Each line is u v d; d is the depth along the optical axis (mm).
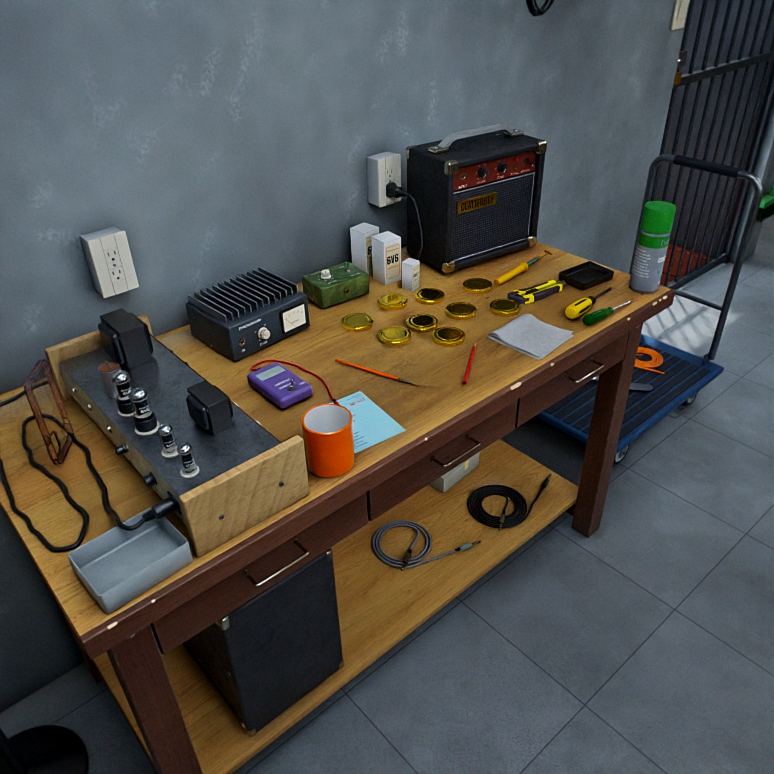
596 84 2137
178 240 1422
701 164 2248
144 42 1218
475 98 1816
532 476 2089
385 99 1622
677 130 2708
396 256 1638
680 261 3231
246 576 1067
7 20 1073
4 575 1480
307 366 1368
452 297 1598
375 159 1640
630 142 2404
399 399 1267
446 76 1717
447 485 2036
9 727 1598
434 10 1608
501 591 1886
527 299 1556
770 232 3899
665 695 1627
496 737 1553
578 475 2265
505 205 1696
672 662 1697
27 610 1556
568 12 1915
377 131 1646
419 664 1709
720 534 2038
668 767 1490
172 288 1459
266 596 1264
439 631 1786
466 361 1370
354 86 1549
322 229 1660
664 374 2483
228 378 1339
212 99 1344
